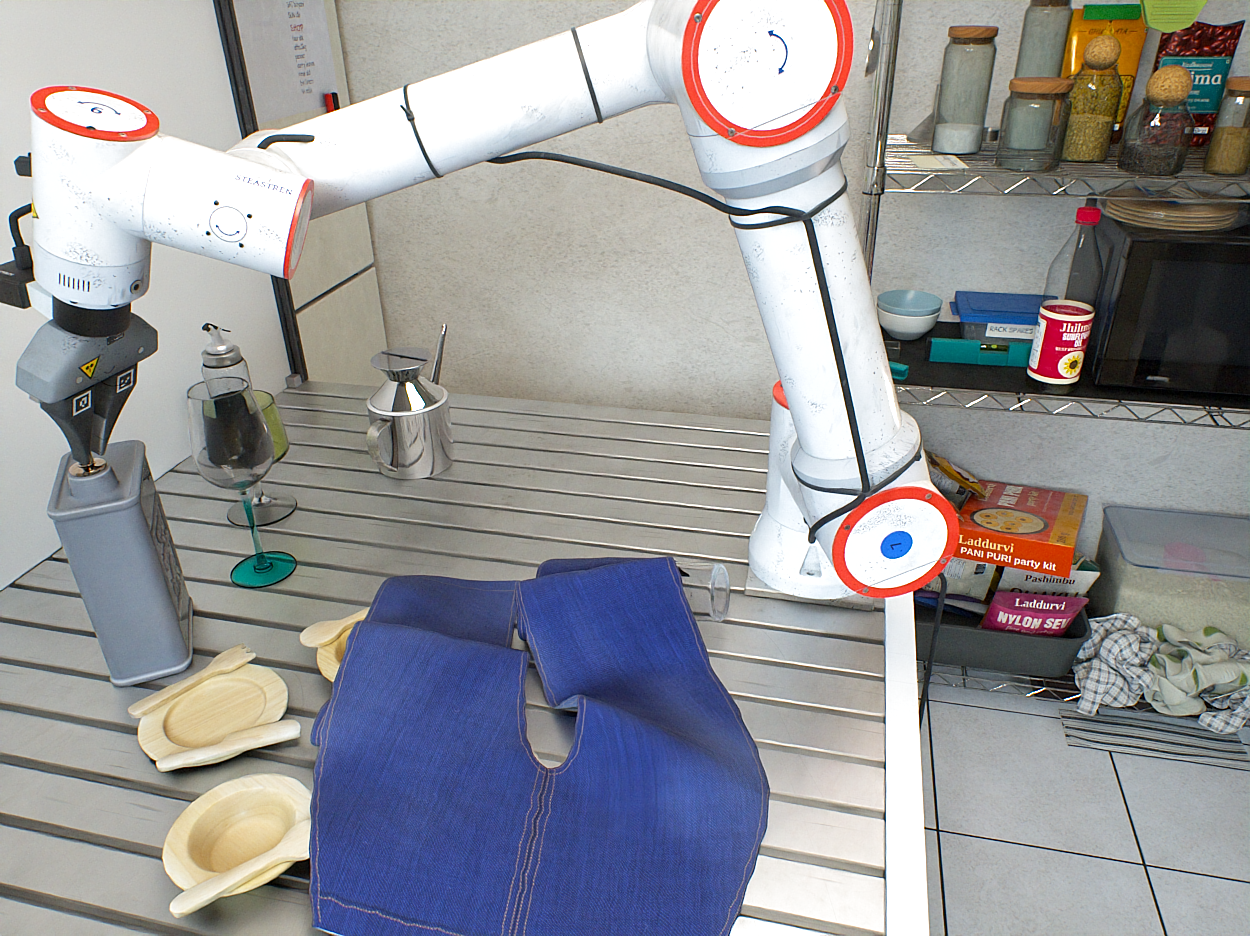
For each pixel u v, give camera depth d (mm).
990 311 1675
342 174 755
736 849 723
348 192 769
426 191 1995
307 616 1000
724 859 715
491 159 807
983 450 1986
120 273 692
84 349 723
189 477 1282
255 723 842
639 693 880
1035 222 1746
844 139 656
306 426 1426
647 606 901
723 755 791
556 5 1757
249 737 819
